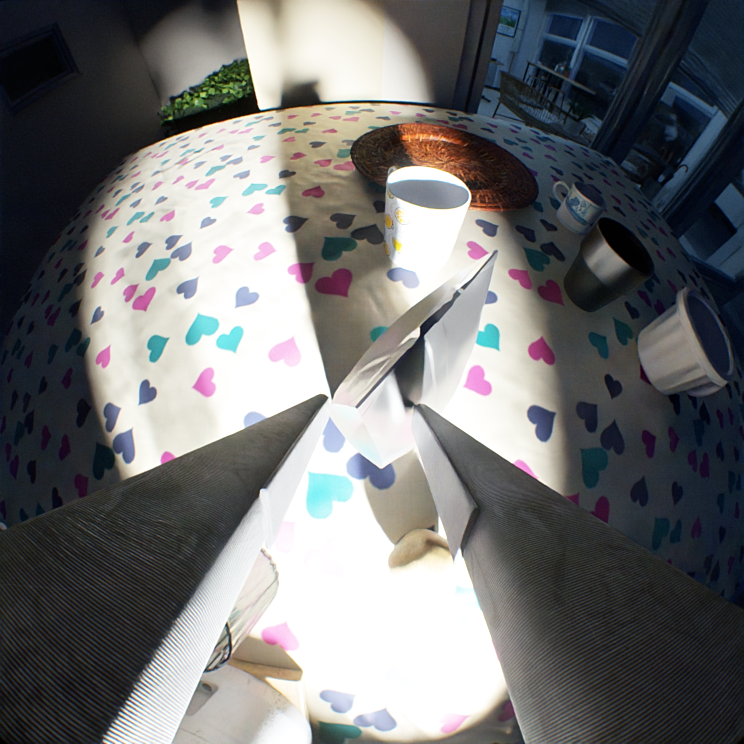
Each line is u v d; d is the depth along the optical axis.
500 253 0.300
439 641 0.148
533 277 0.287
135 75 1.386
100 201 0.396
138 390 0.225
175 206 0.346
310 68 0.477
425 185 0.252
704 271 1.021
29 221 0.957
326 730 0.103
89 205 0.398
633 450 0.206
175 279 0.280
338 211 0.322
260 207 0.329
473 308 0.108
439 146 0.408
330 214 0.319
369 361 0.115
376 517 0.192
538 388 0.234
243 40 1.601
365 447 0.141
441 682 0.129
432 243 0.239
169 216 0.335
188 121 1.056
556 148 0.483
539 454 0.210
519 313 0.266
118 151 1.718
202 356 0.241
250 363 0.239
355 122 0.459
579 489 0.195
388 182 0.221
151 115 1.973
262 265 0.285
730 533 0.139
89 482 0.182
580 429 0.218
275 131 0.449
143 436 0.207
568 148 0.500
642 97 0.363
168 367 0.236
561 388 0.234
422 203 0.274
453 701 0.118
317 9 0.313
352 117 0.474
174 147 0.469
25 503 0.152
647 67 0.261
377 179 0.326
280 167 0.375
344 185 0.347
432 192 0.257
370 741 0.097
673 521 0.169
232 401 0.225
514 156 0.391
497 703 0.112
